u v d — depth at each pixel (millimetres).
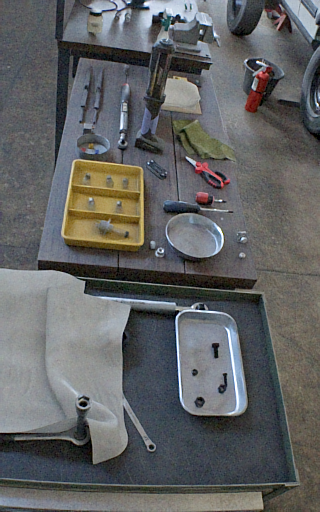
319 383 1926
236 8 4371
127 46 1728
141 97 1557
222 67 3785
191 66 1781
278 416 884
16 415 790
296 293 2244
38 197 2349
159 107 1245
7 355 859
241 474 793
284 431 850
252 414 876
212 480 778
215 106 1611
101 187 1170
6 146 2574
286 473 807
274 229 2526
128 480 754
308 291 2268
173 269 1073
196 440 823
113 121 1428
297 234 2536
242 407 847
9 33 3552
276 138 3173
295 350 2019
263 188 2753
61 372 835
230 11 4399
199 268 1090
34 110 2859
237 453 819
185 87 1591
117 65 1687
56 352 858
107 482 745
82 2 1980
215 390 880
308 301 2224
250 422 864
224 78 3648
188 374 893
